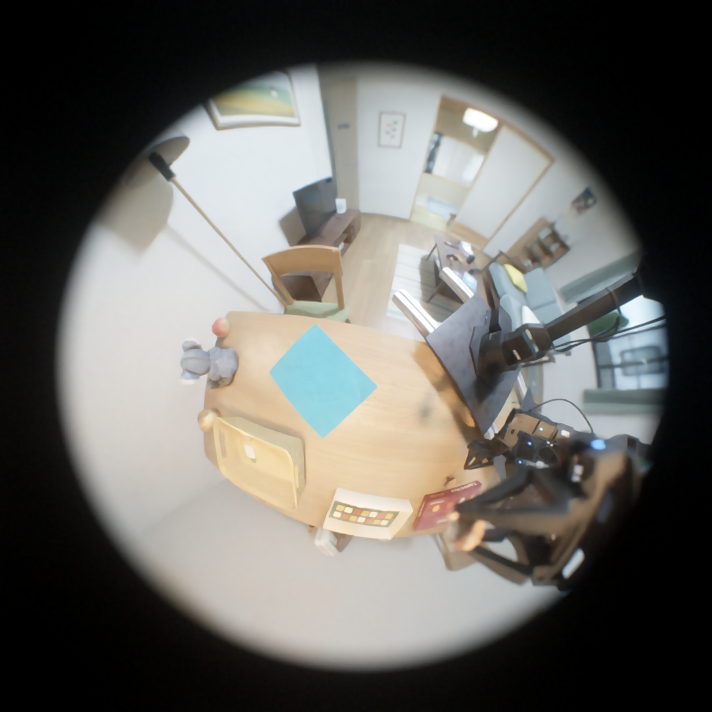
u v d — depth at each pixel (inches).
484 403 10.50
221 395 12.66
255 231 15.67
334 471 11.42
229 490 15.70
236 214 8.87
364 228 54.21
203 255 8.36
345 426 12.24
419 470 11.26
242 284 20.67
